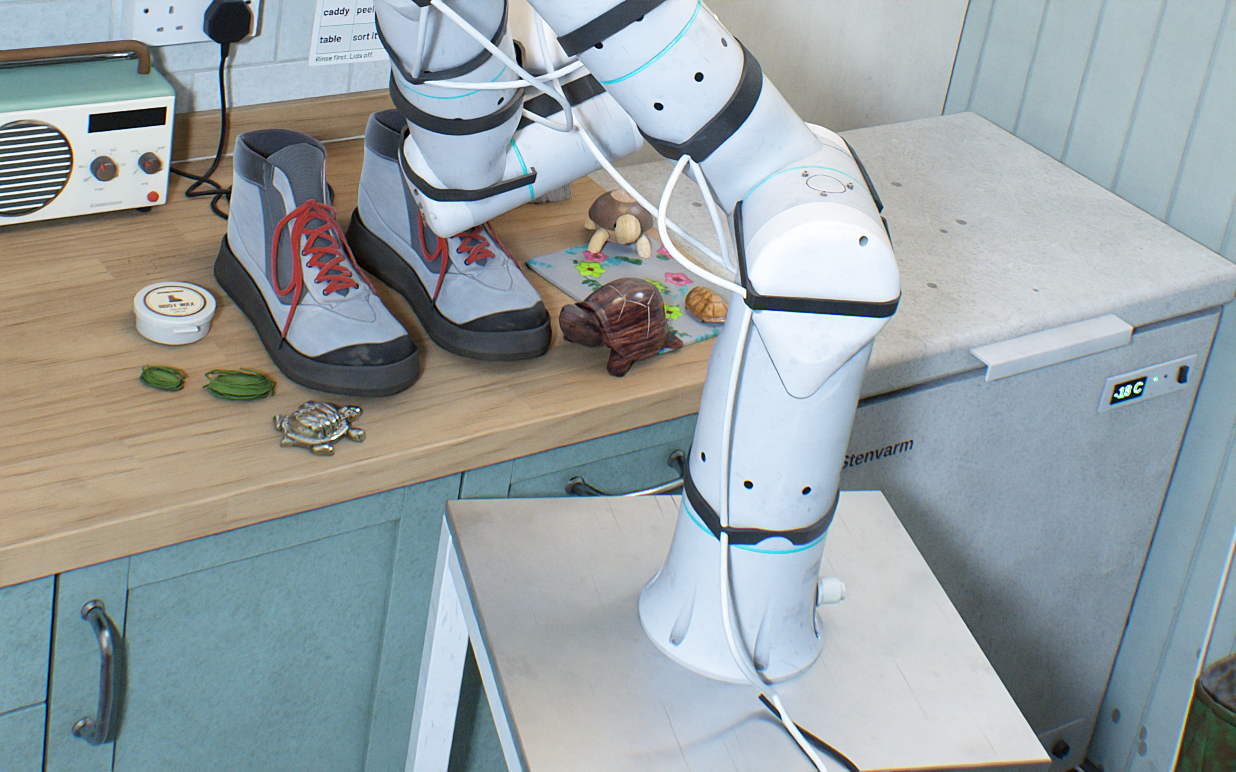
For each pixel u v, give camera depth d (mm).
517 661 1648
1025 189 2701
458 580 1787
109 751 1815
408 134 1839
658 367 2032
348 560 1902
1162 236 2627
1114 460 2587
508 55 1685
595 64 1571
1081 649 2730
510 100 1722
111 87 2101
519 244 2233
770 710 1638
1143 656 2832
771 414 1592
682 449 2114
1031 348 2330
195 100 2298
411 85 1673
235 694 1887
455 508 1831
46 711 1769
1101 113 2804
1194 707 2557
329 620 1919
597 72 1579
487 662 1676
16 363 1867
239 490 1737
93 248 2085
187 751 1881
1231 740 2518
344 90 2411
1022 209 2640
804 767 1582
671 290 2177
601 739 1577
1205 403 2703
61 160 2079
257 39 2313
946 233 2538
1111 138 2793
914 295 2369
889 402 2266
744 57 1598
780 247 1525
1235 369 2658
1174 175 2711
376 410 1883
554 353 2027
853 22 2867
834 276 1532
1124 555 2696
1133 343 2504
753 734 1609
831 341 1553
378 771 2030
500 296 1986
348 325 1893
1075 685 2760
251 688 1896
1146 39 2728
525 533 1811
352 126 2415
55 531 1648
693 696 1640
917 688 1692
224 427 1821
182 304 1952
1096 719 2914
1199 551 2734
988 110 2978
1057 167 2787
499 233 2250
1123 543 2683
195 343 1945
